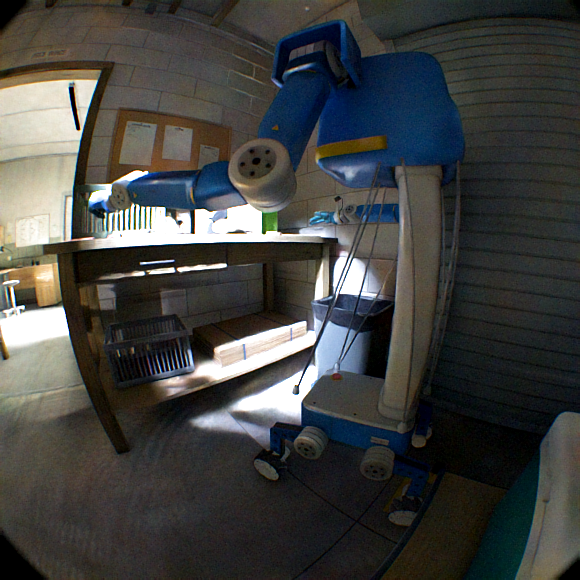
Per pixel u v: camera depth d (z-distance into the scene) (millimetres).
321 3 940
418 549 221
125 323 947
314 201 1490
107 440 609
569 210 436
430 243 442
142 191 339
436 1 388
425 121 332
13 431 309
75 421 624
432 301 462
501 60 432
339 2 912
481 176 706
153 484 491
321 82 306
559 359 499
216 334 1199
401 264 491
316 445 520
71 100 1232
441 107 311
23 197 1912
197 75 1132
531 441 499
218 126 1353
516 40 307
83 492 313
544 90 346
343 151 435
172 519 378
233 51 1251
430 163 389
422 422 686
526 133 498
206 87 1210
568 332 475
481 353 791
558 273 511
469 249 809
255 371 1389
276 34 1338
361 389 679
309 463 696
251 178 289
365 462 452
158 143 1092
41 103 948
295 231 1659
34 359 940
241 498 522
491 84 529
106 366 861
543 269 564
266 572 263
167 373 873
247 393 1150
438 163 382
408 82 328
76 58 462
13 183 1639
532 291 611
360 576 239
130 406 636
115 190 341
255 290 1804
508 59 402
